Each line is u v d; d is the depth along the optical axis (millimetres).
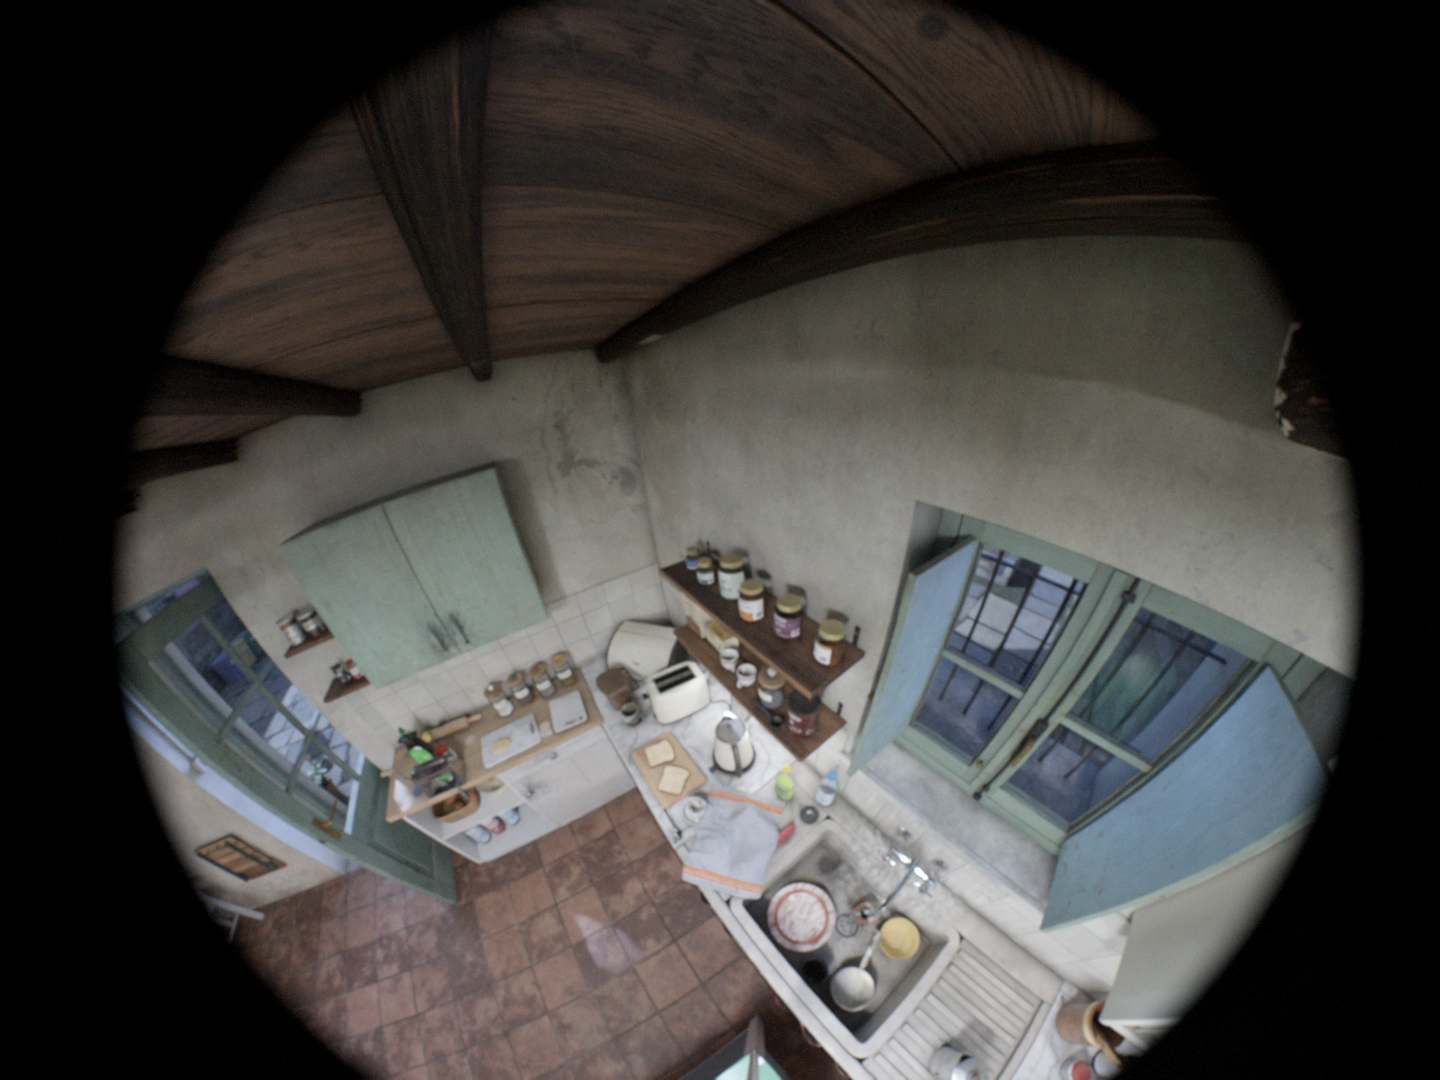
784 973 618
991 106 102
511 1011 786
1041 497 373
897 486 565
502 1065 564
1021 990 441
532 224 272
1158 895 211
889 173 220
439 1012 679
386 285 275
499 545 1046
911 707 851
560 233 312
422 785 1003
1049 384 309
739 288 515
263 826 748
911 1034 429
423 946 929
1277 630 148
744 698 1045
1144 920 258
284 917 707
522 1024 748
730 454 942
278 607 738
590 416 1314
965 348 375
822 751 1101
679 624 1888
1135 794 388
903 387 479
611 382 1302
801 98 133
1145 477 253
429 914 1085
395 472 920
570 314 682
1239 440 152
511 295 477
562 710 1478
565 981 961
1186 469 210
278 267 128
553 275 443
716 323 764
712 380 873
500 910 1207
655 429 1276
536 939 1114
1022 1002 412
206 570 623
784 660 778
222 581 559
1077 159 112
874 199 271
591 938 1162
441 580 953
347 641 784
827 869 988
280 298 169
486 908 1199
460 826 1236
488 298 457
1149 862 261
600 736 1534
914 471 526
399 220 133
